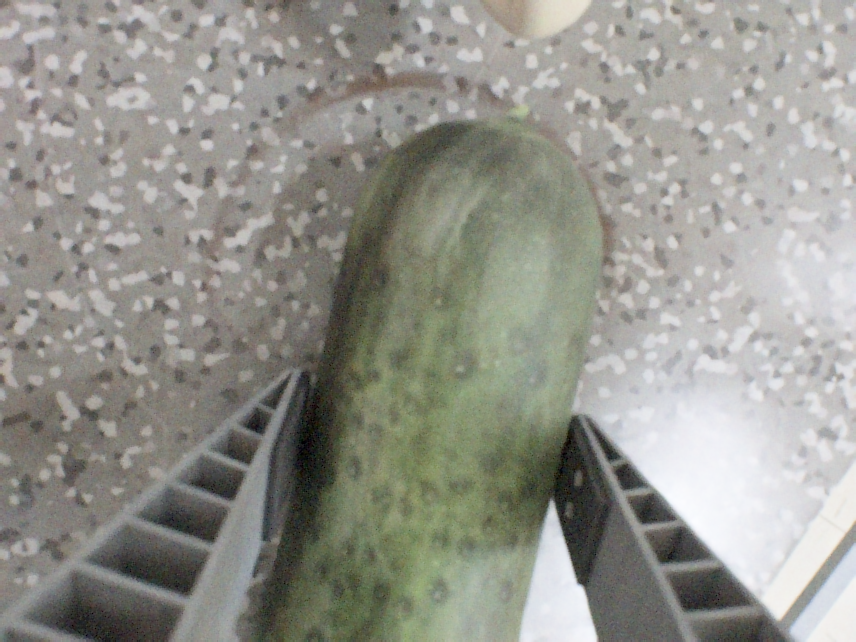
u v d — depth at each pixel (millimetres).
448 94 172
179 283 170
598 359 176
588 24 173
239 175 170
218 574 87
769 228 178
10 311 167
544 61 173
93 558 86
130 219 168
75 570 82
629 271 176
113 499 170
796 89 177
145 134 168
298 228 171
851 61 178
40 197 167
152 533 90
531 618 178
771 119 177
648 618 100
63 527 170
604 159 175
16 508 169
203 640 85
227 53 168
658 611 97
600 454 133
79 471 170
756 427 179
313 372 172
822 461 181
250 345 171
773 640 94
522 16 117
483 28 172
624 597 109
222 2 168
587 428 144
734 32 175
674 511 118
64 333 168
